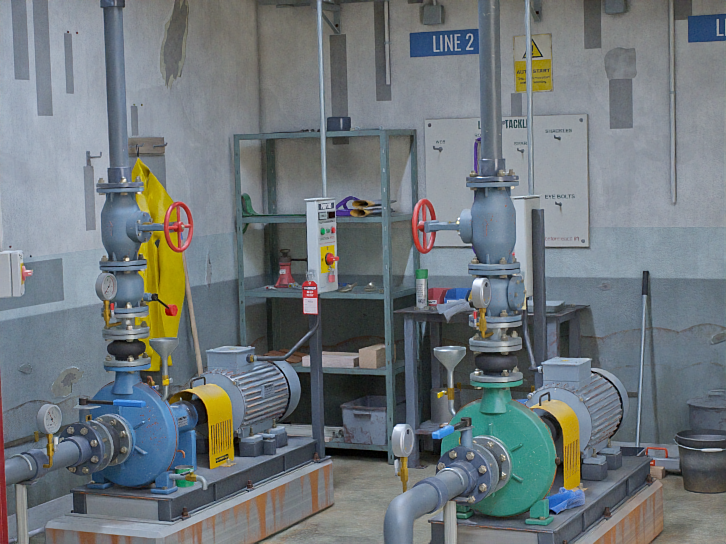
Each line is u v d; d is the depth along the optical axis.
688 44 7.710
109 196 6.056
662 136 7.806
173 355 7.958
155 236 7.543
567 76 7.986
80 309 7.220
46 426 5.503
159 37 7.807
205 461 6.704
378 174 8.484
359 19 8.450
